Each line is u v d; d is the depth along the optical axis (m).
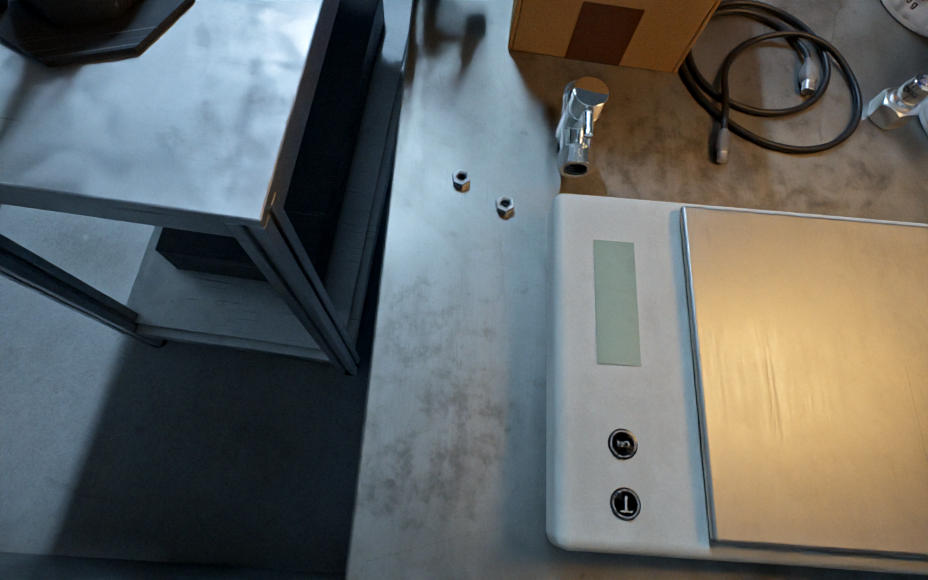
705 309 0.339
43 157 0.489
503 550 0.335
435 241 0.404
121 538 1.082
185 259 1.057
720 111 0.450
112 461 1.130
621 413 0.325
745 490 0.303
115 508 1.100
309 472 1.140
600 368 0.334
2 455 1.124
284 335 1.085
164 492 1.114
